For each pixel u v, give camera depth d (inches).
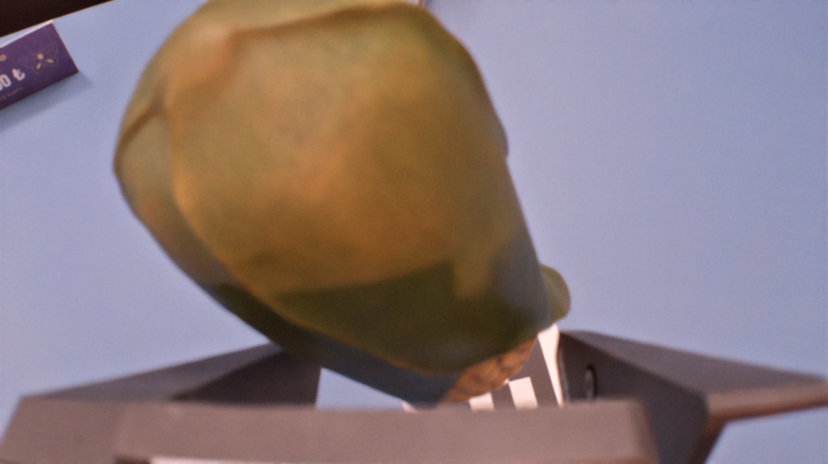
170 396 2.88
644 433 2.23
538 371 13.85
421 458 2.21
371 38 3.22
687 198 15.78
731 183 15.98
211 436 2.32
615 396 4.02
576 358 5.33
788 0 19.39
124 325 14.42
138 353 14.11
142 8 19.24
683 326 14.24
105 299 14.72
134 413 2.41
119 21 19.02
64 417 2.61
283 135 3.02
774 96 17.36
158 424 2.37
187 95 3.00
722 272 14.83
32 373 13.84
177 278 14.96
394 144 3.22
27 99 17.70
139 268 15.09
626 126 16.80
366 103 3.12
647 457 2.14
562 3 18.94
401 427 2.33
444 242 3.66
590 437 2.23
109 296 14.76
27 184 16.27
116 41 18.61
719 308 14.41
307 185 3.07
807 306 14.35
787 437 12.90
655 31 18.45
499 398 13.60
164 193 3.22
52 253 15.30
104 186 16.18
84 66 18.19
